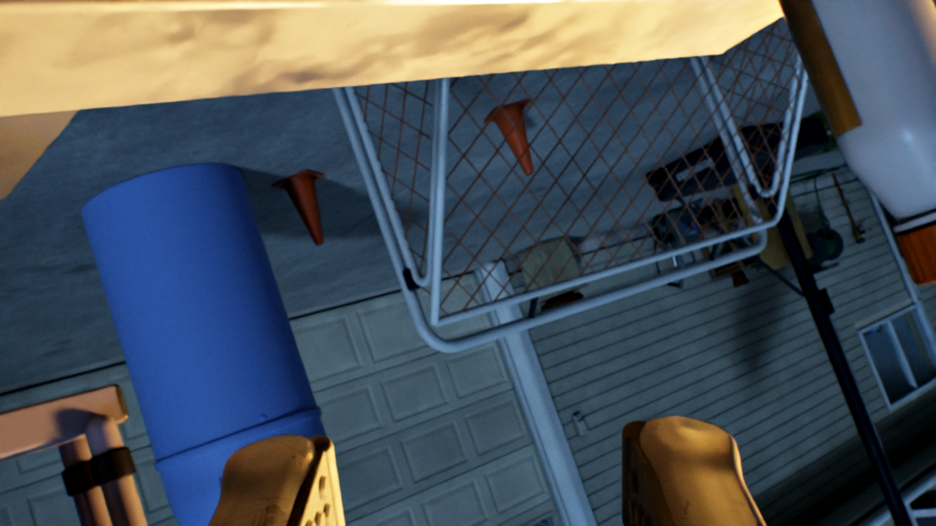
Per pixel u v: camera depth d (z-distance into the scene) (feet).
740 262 27.179
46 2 0.720
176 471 7.620
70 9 0.733
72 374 17.681
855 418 17.449
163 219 7.734
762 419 27.521
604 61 1.387
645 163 16.401
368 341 21.587
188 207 7.818
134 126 6.686
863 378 31.066
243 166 8.512
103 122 6.424
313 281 16.622
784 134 7.110
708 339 27.194
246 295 7.888
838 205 33.378
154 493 17.887
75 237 8.895
